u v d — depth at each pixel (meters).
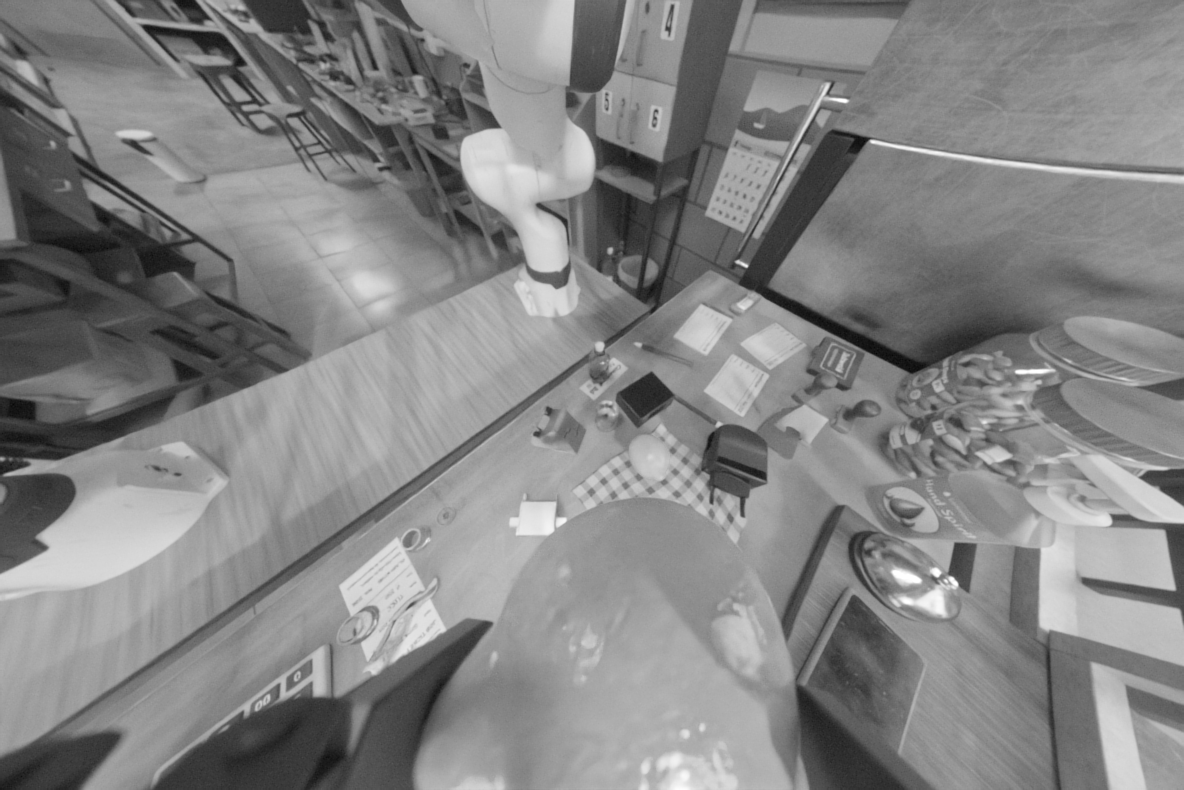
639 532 0.060
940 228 0.433
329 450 0.538
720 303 0.646
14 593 0.416
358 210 2.572
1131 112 0.326
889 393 0.517
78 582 0.425
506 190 0.482
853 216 0.487
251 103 3.423
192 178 2.640
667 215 1.297
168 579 0.435
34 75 3.325
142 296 1.243
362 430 0.562
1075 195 0.362
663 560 0.054
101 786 0.280
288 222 2.409
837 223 0.506
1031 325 0.434
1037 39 0.332
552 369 0.658
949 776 0.266
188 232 1.919
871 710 0.274
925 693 0.289
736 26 0.808
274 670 0.307
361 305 1.891
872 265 0.507
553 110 0.360
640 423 0.450
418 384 0.625
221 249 2.162
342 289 1.974
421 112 1.702
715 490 0.411
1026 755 0.277
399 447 0.544
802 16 0.725
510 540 0.370
